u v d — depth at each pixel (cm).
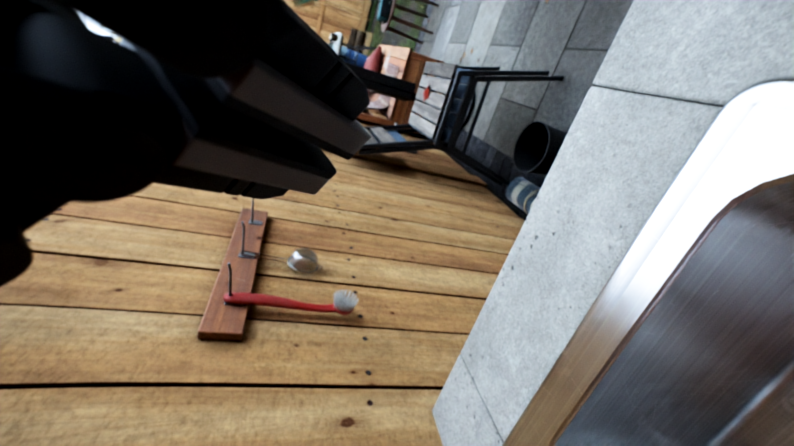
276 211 107.1
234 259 77.4
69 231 73.5
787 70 21.2
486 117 230.0
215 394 51.4
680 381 30.2
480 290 99.8
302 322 69.3
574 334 31.1
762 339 29.1
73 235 72.8
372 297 82.9
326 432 51.0
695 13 26.5
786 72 21.2
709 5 25.7
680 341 27.8
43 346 50.9
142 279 67.3
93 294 61.1
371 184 155.0
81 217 78.8
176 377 51.9
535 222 38.6
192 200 98.6
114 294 62.3
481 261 117.1
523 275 39.0
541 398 33.3
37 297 57.8
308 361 61.2
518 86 202.2
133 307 61.0
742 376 31.0
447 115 164.5
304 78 5.5
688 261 24.1
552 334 33.9
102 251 70.9
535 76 166.1
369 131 204.2
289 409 52.5
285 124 5.5
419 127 188.8
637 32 30.6
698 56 25.7
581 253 32.2
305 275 82.9
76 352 51.3
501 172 204.4
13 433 41.4
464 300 93.1
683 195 24.7
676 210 25.0
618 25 144.5
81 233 74.0
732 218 22.9
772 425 31.7
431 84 182.4
